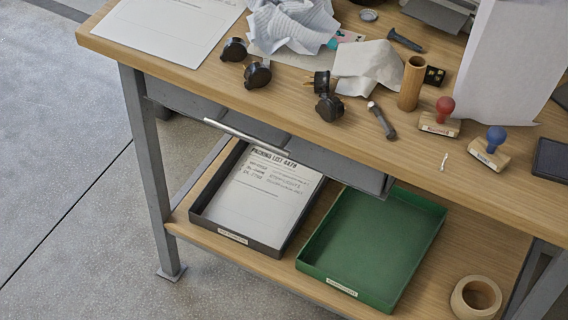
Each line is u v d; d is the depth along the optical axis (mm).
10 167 2279
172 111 2440
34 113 2422
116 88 2500
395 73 1226
